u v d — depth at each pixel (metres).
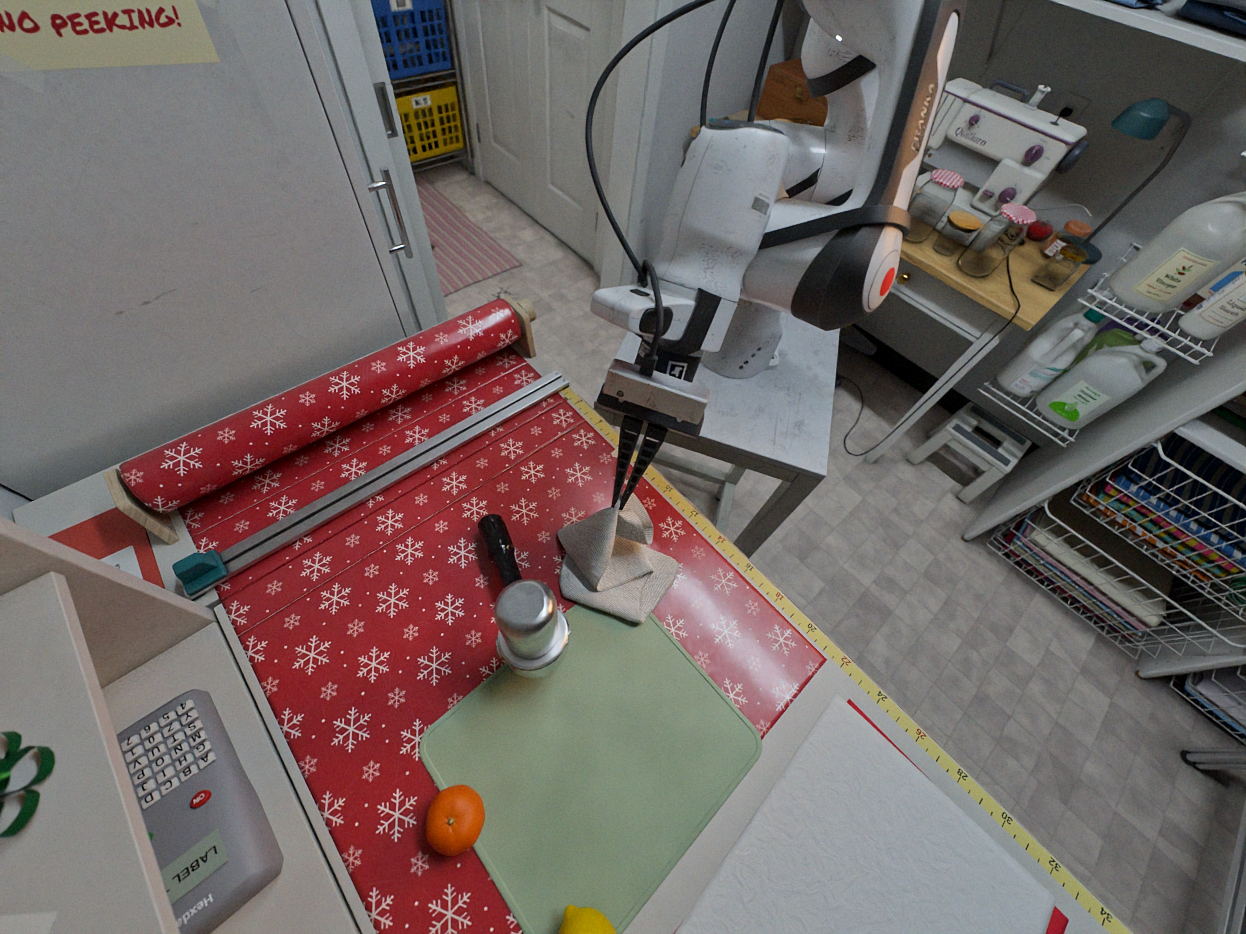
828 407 0.873
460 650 0.531
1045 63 1.348
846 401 2.044
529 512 0.630
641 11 1.350
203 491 0.555
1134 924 1.166
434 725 0.488
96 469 0.644
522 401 0.716
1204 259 1.073
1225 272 1.147
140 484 0.515
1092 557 1.425
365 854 0.430
